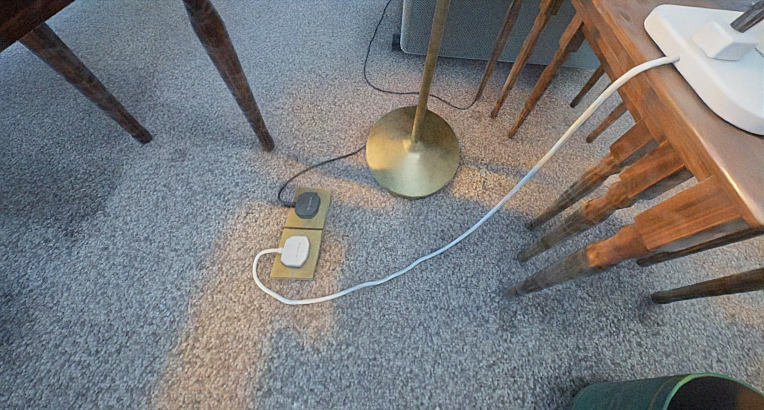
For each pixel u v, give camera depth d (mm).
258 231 653
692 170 261
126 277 577
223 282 586
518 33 866
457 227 699
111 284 568
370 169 767
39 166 699
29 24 240
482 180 785
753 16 248
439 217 711
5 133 744
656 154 336
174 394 483
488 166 814
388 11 1257
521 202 755
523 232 706
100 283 567
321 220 673
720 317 629
